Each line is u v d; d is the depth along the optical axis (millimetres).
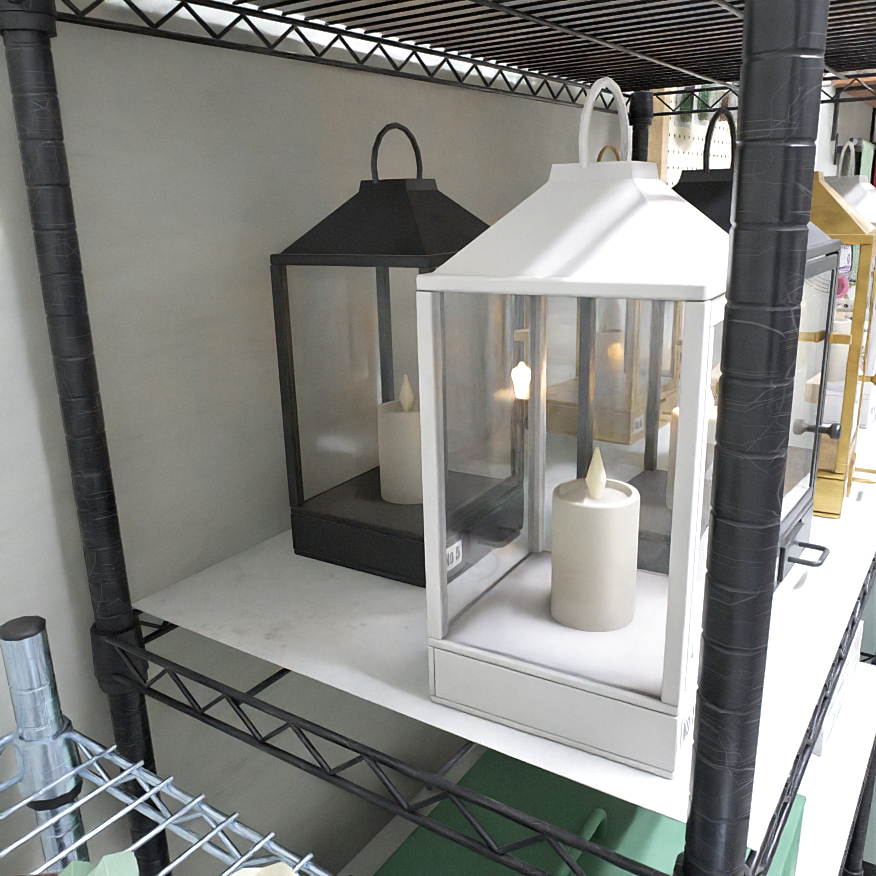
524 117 996
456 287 392
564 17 687
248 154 650
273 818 788
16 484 529
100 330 564
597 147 1178
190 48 591
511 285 377
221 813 422
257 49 617
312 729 453
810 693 467
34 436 534
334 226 597
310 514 651
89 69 530
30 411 530
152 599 603
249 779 752
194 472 649
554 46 807
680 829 751
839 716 1094
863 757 1013
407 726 967
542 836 379
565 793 801
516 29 719
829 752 1024
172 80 583
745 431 281
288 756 474
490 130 937
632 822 761
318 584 620
